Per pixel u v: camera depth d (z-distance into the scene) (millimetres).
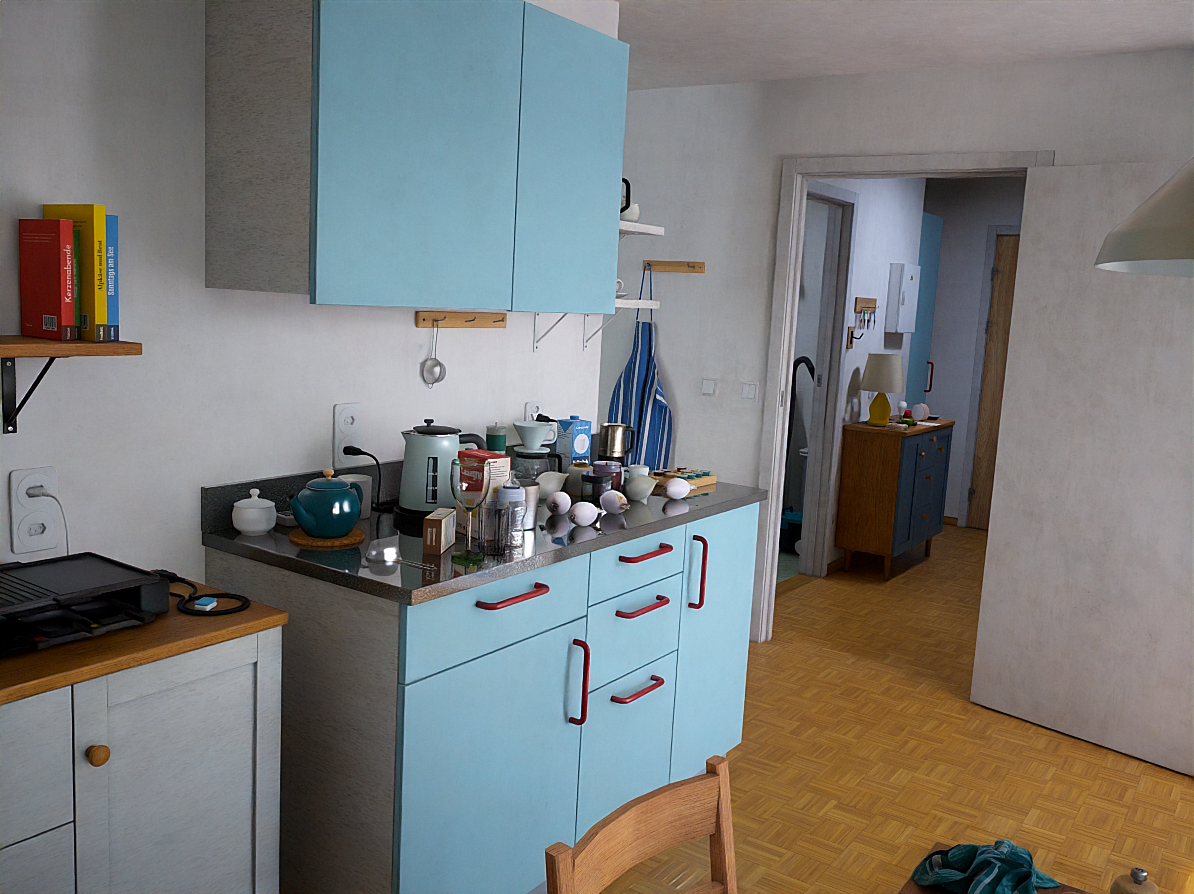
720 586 3030
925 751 3547
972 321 7145
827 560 5768
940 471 6209
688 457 4716
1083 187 3590
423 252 2248
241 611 1944
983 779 3358
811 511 5719
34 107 1885
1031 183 3719
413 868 2061
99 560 1918
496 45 2357
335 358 2536
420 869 2079
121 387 2089
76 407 2018
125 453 2114
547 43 2503
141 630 1812
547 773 2409
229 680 1883
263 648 1928
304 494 2233
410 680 1986
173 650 1761
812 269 6714
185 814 1841
